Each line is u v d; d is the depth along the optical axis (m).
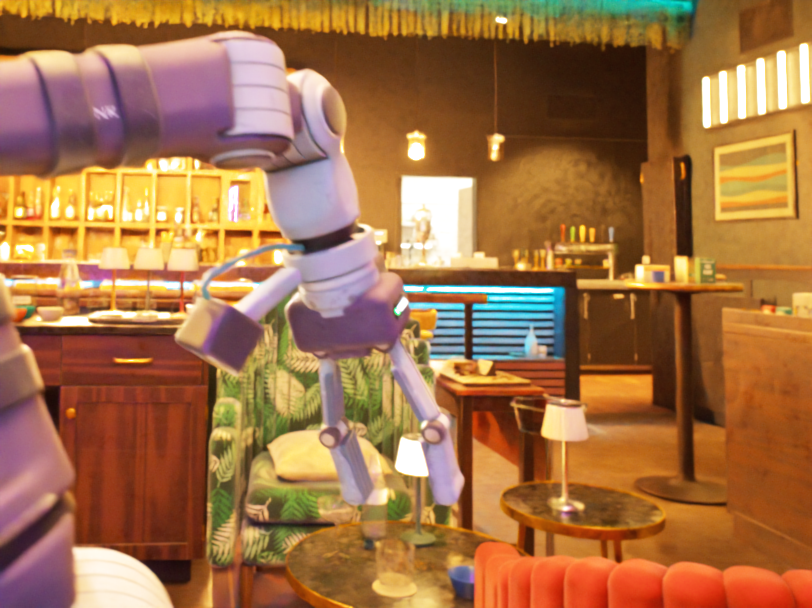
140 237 8.290
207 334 0.325
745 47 5.525
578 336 5.918
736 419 3.363
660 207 6.390
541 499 2.125
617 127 8.988
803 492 2.987
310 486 2.481
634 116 9.019
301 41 8.670
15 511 0.236
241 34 0.331
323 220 0.371
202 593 2.739
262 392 2.910
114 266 3.019
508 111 8.864
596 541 3.315
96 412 2.799
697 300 5.894
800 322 3.024
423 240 6.091
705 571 1.031
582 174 8.904
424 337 5.351
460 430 2.673
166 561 2.840
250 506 2.440
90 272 5.569
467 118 8.808
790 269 5.025
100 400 2.798
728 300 5.513
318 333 0.392
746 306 5.312
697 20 6.067
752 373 3.274
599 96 8.992
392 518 2.429
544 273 5.920
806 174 4.944
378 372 2.934
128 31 8.477
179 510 2.805
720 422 5.671
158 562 2.836
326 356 0.404
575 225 8.852
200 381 2.839
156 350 2.830
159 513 2.797
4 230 8.149
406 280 5.805
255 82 0.325
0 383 0.247
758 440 3.230
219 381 2.726
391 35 8.783
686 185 6.090
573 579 1.114
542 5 6.043
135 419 2.811
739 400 3.348
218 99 0.315
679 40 6.287
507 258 8.741
